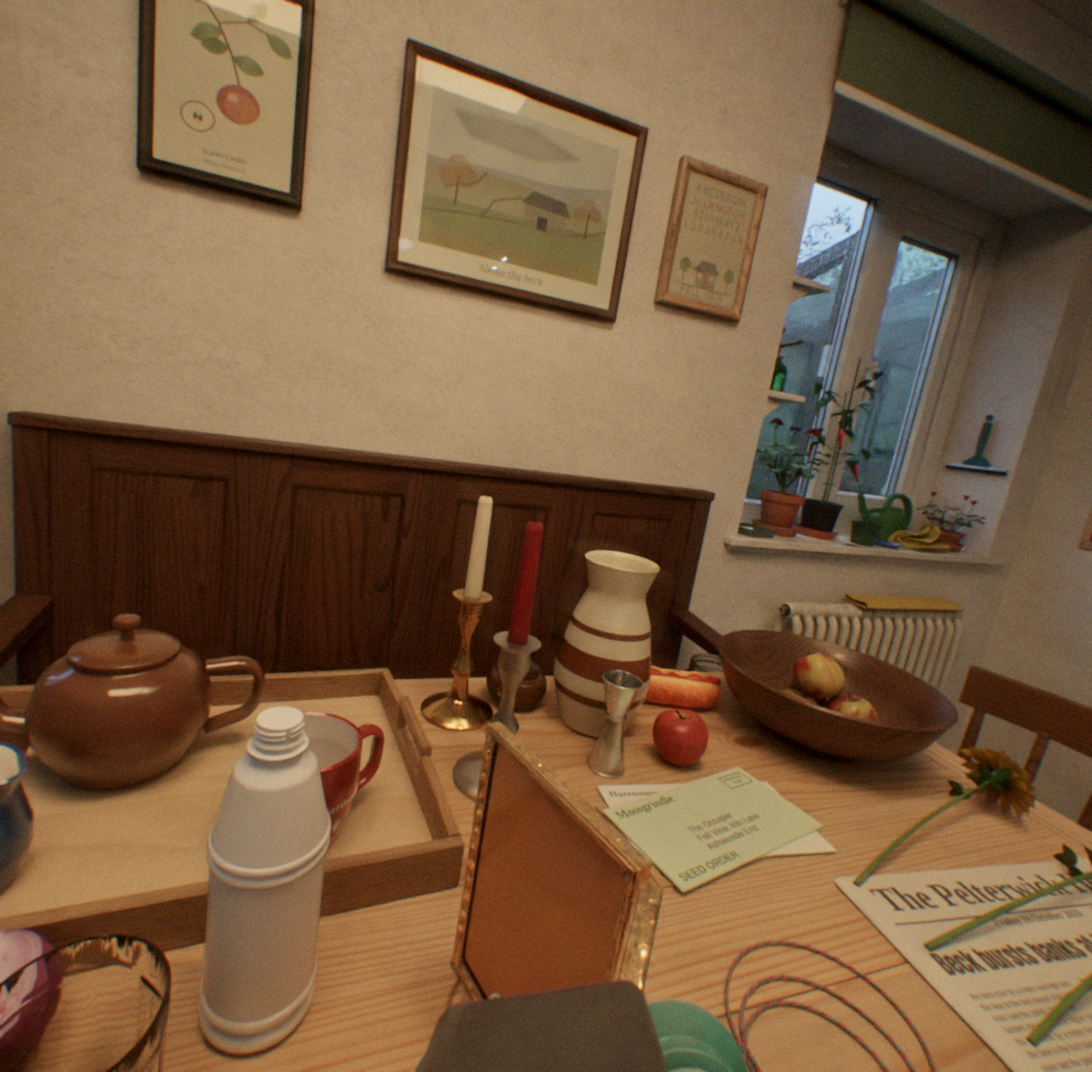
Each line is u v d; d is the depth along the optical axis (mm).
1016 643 2014
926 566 1888
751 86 1312
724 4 1250
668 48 1231
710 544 1570
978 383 2051
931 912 516
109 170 970
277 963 327
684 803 616
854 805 671
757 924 481
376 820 523
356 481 1175
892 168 1774
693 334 1407
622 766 664
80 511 1027
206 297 1056
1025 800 668
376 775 585
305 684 701
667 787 644
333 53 1036
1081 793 1821
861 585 1806
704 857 540
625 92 1222
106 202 978
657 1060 68
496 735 363
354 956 403
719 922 477
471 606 705
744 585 1645
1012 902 514
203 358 1076
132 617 524
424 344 1202
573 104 1173
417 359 1204
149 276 1021
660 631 1523
